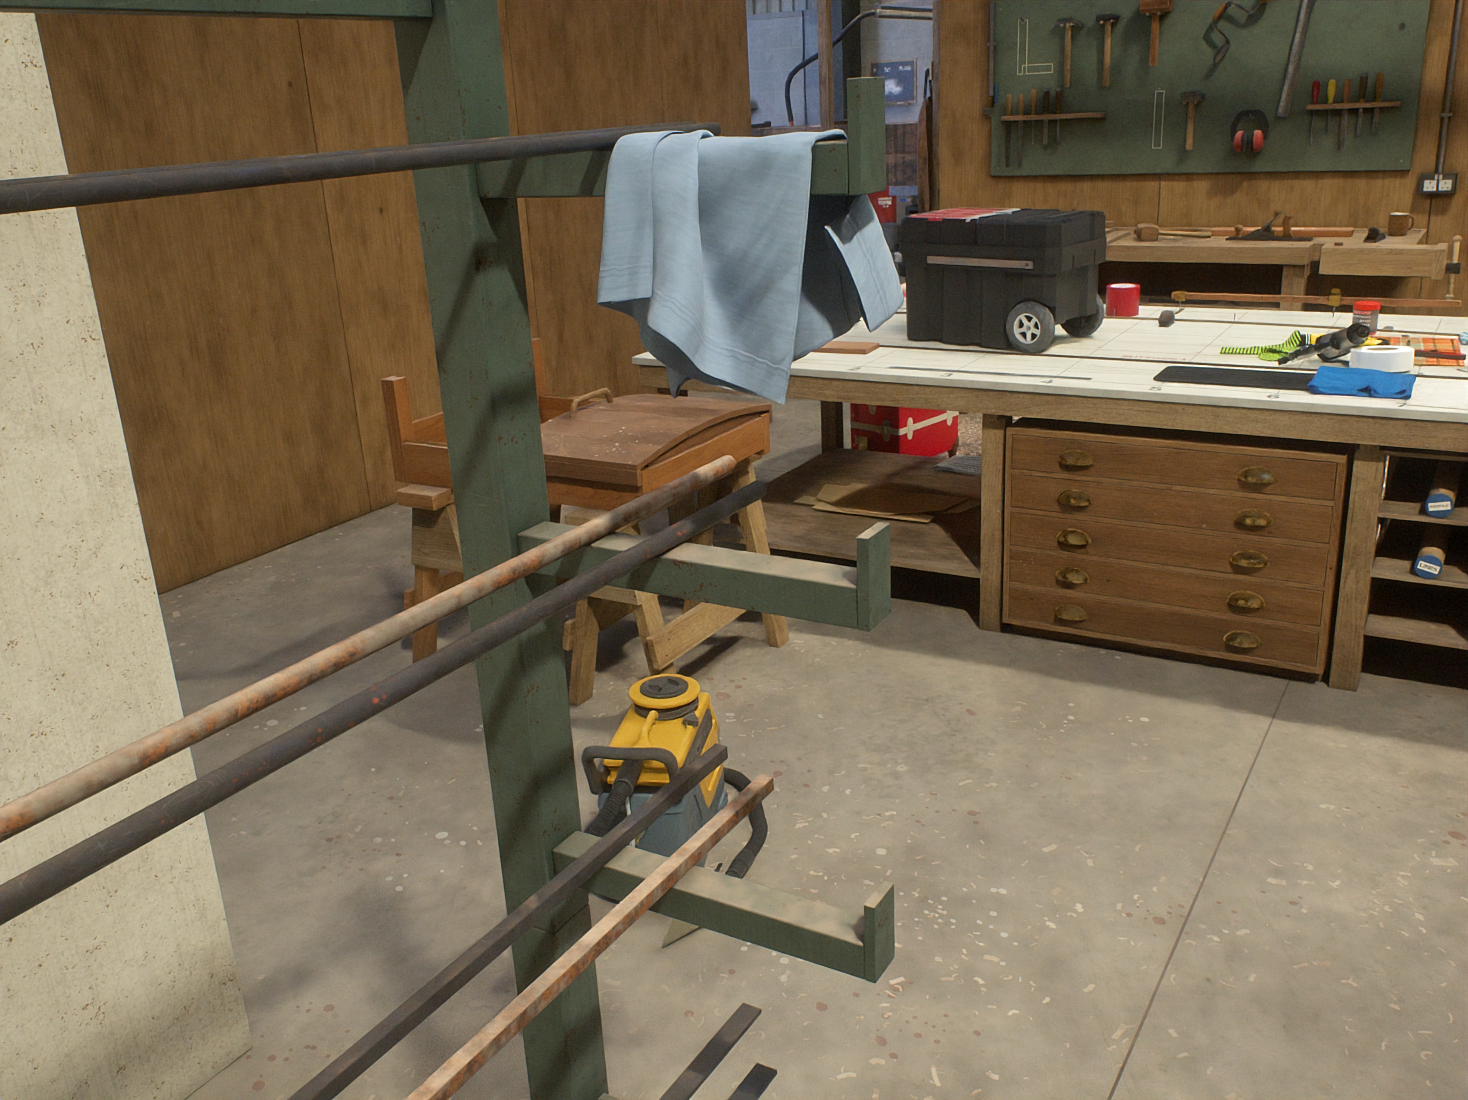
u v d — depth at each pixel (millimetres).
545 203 6274
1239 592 3567
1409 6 5756
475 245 1054
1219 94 6254
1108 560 3734
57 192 608
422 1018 1022
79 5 763
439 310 1094
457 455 1136
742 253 937
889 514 4515
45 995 2025
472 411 1111
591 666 3676
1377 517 3364
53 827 2000
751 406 3739
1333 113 6034
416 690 840
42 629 1943
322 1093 937
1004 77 6744
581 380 6696
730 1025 1467
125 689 2077
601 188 985
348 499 5438
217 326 4783
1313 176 6174
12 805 697
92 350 1955
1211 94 6272
